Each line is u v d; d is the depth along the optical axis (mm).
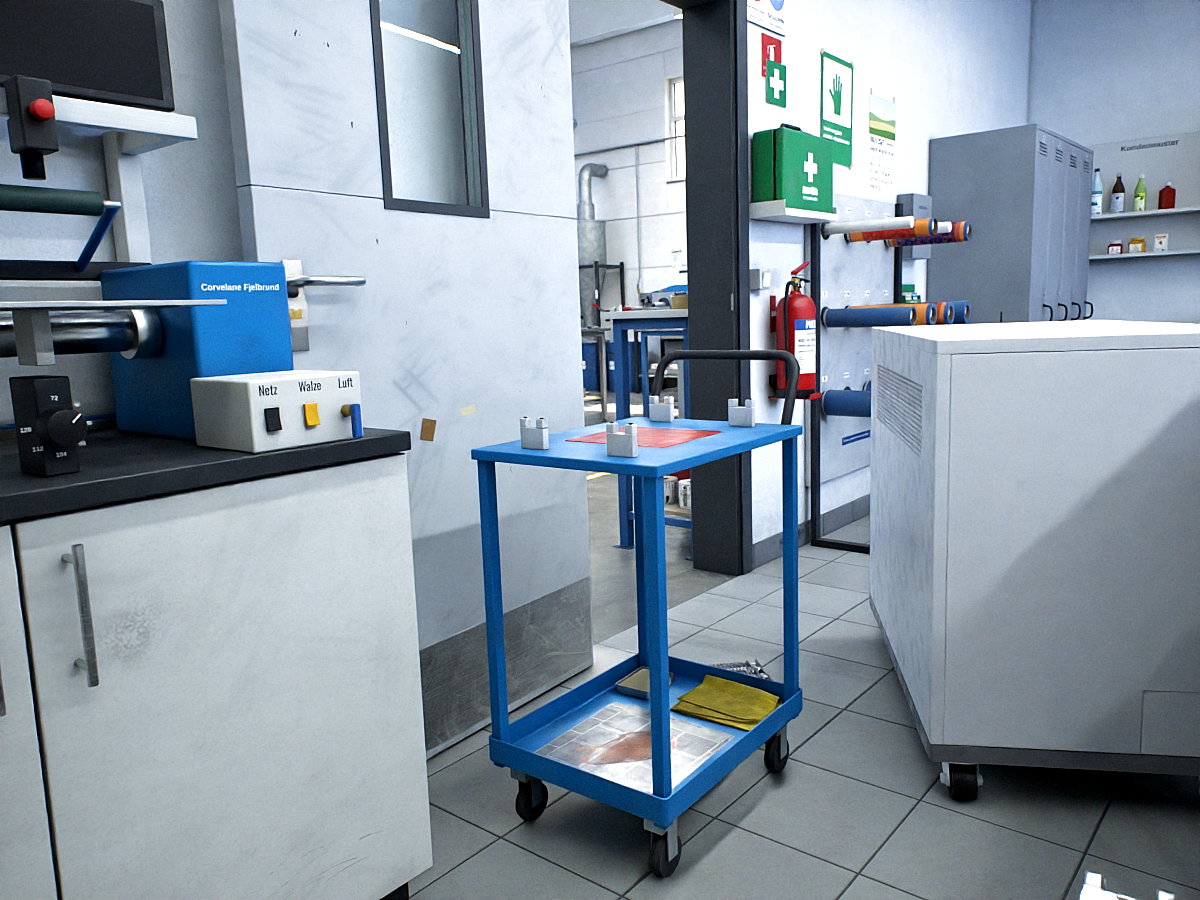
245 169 1630
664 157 10949
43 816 1067
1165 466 1660
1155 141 5453
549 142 2301
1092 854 1661
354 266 1823
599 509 4631
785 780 1943
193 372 1353
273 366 1437
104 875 1126
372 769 1431
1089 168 5149
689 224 3331
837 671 2504
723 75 3163
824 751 2062
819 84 3651
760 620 2926
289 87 1681
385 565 1424
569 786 1659
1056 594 1724
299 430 1289
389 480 1419
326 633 1348
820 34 3629
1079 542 1703
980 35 5082
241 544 1234
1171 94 5382
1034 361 1669
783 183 3202
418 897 1598
